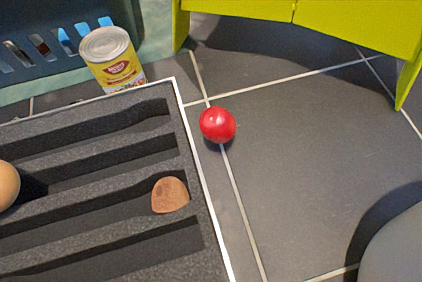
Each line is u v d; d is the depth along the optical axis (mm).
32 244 359
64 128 394
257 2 397
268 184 394
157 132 379
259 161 411
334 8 361
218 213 377
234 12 421
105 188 344
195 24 564
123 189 345
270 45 525
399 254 234
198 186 336
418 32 330
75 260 337
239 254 351
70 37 455
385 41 361
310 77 483
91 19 438
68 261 332
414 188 379
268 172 402
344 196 379
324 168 401
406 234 238
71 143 429
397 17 328
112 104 406
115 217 372
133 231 317
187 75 499
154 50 532
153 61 520
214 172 406
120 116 410
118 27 421
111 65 397
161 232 345
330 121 438
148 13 588
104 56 395
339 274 334
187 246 349
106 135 435
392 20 334
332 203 376
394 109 443
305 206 376
